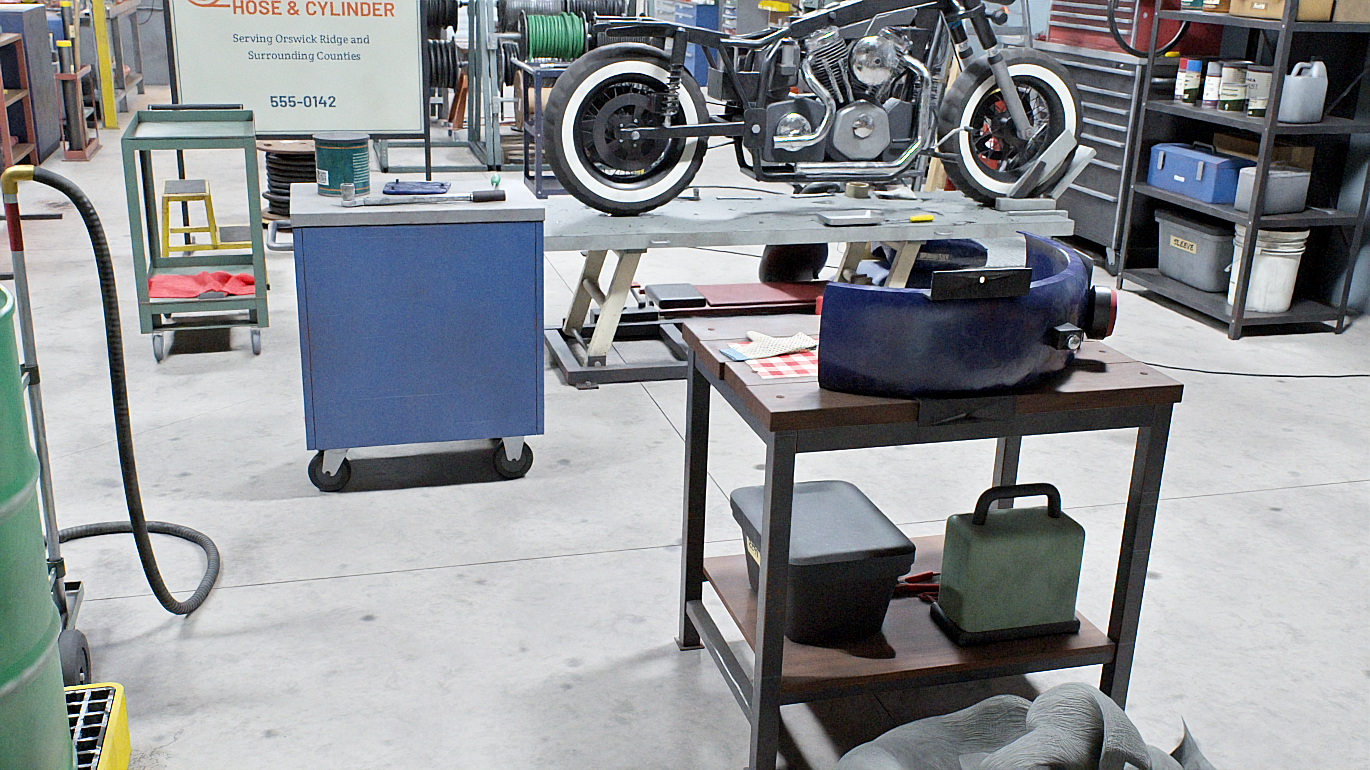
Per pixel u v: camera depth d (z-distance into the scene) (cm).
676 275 660.1
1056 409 253.0
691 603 306.7
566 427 450.8
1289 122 558.3
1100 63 678.7
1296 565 365.8
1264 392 511.1
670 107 481.4
